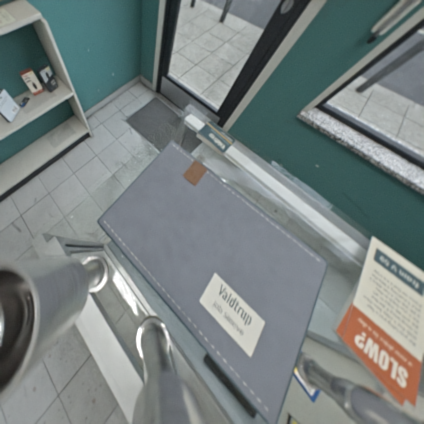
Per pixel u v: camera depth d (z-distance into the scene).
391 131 1.601
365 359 0.210
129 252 0.235
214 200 0.268
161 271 0.226
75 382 0.886
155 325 0.214
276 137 1.112
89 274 0.182
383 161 0.786
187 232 0.247
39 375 0.896
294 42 0.792
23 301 0.081
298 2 0.723
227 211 0.260
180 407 0.094
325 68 0.765
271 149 1.187
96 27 1.166
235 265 0.229
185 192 0.273
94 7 1.077
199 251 0.236
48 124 1.388
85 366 0.911
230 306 0.210
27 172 1.275
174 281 0.221
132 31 1.398
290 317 0.206
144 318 0.231
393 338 0.219
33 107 1.042
